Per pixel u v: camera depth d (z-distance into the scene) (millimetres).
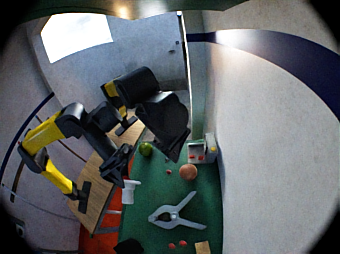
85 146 1249
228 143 318
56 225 336
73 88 1013
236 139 255
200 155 485
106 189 417
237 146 248
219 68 323
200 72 571
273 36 60
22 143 82
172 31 1696
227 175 312
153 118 177
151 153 546
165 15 1408
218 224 262
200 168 448
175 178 435
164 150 262
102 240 648
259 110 145
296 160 60
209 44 365
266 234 60
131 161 1533
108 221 877
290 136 75
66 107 177
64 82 841
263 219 86
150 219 297
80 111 193
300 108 56
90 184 430
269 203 89
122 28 1581
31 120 423
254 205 128
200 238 236
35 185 334
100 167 232
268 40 73
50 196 477
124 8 92
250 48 124
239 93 216
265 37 76
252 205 135
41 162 148
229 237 176
